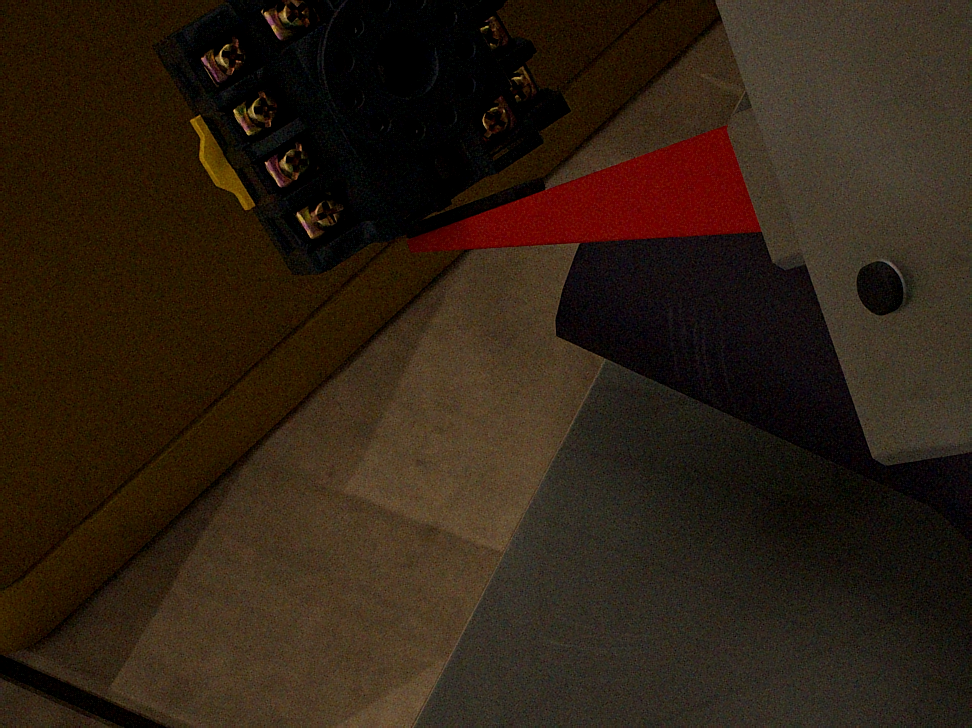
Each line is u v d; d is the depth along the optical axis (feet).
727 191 1.067
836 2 0.919
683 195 1.094
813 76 0.942
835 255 0.966
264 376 4.888
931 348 0.942
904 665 1.563
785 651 1.563
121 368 4.406
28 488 4.390
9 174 3.772
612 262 1.527
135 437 4.602
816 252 0.974
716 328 1.516
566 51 5.132
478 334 5.256
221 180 1.289
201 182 4.249
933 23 0.885
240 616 4.884
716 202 1.076
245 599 4.903
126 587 4.900
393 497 5.042
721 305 1.514
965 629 1.579
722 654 1.559
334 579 4.939
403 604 4.920
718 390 1.537
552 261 5.364
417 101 1.232
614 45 5.334
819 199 0.963
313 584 4.930
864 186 0.941
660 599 1.575
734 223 1.071
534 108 1.295
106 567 4.822
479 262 5.350
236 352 4.729
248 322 4.696
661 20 5.436
